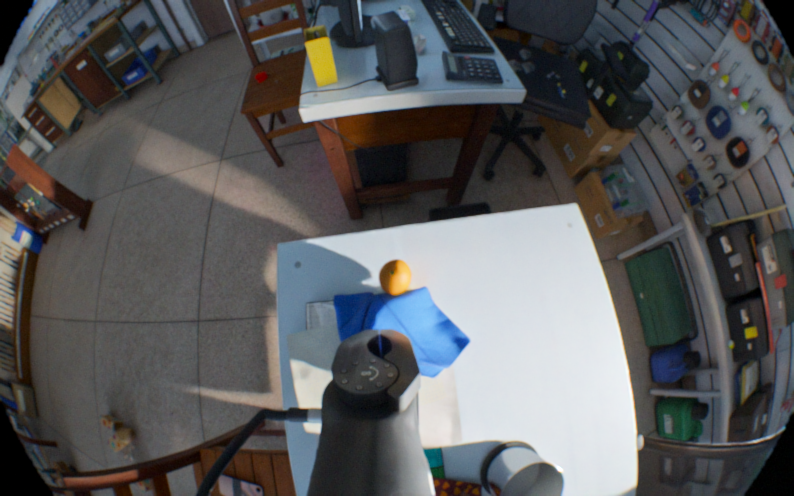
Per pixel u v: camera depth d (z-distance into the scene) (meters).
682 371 0.791
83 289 1.102
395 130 0.805
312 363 0.349
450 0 0.766
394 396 0.136
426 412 0.323
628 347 1.005
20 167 0.593
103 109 1.920
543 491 0.237
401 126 0.792
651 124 1.035
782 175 0.321
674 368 0.787
